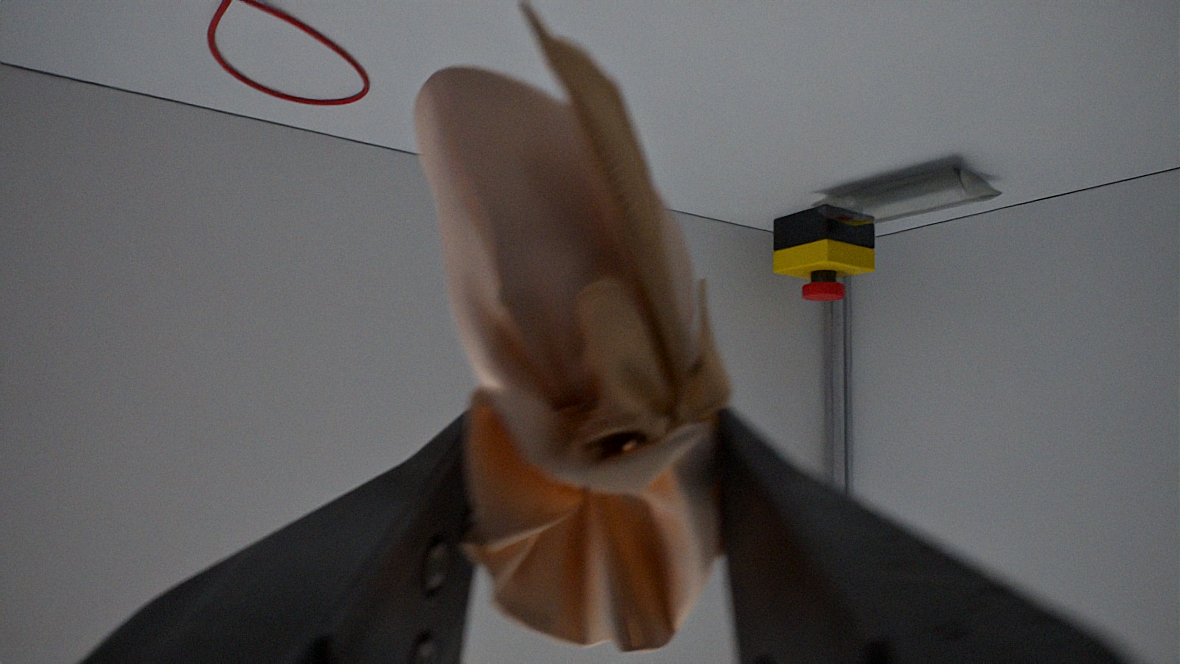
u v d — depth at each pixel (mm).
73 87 469
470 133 144
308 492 521
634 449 109
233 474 497
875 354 778
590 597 137
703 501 121
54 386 451
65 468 450
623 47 408
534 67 435
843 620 73
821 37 391
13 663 429
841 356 795
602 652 633
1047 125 493
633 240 120
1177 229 559
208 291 499
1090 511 592
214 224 505
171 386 483
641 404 114
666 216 167
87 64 449
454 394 584
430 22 389
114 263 473
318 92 478
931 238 735
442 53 421
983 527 664
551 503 118
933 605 71
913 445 731
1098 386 595
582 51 143
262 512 505
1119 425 580
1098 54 399
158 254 486
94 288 466
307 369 528
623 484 109
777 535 94
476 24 389
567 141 153
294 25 389
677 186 644
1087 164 561
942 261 723
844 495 96
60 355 454
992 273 679
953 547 686
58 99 465
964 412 689
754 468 106
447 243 143
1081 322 610
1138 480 566
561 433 115
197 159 503
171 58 438
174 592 72
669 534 132
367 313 554
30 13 392
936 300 724
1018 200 653
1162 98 449
